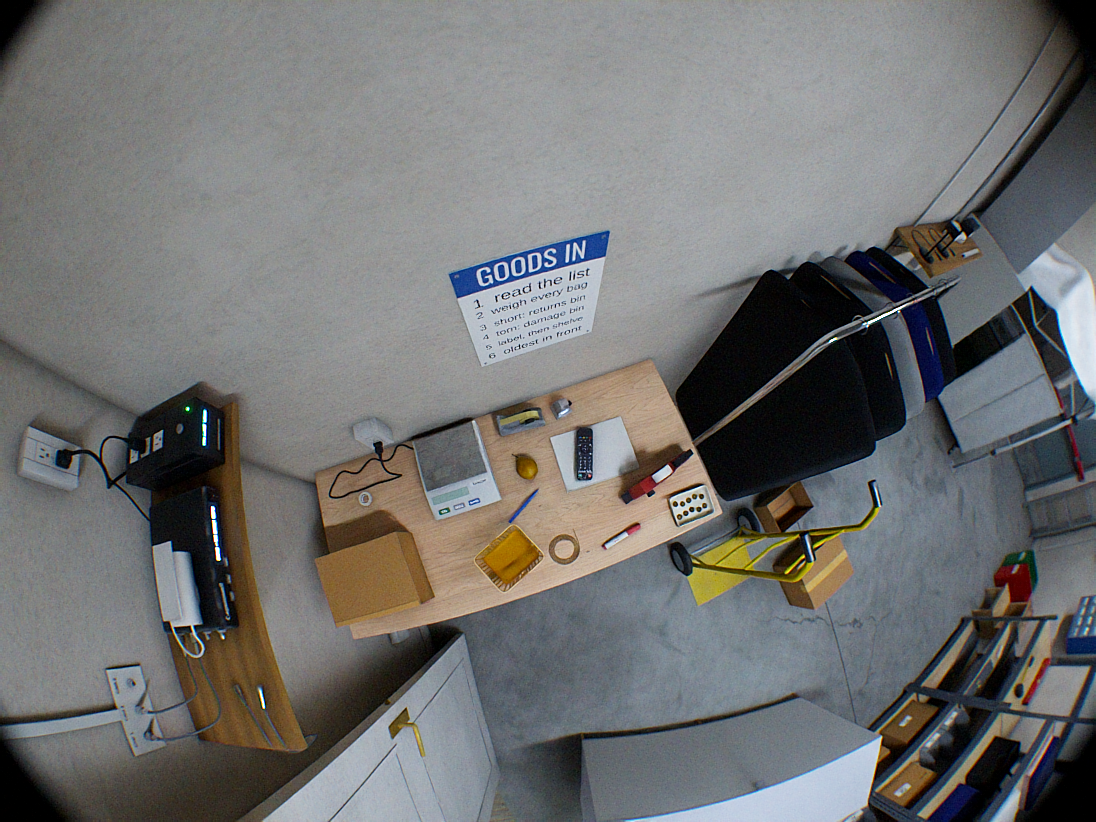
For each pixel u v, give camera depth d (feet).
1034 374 3.544
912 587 5.372
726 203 2.130
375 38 0.762
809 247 3.034
